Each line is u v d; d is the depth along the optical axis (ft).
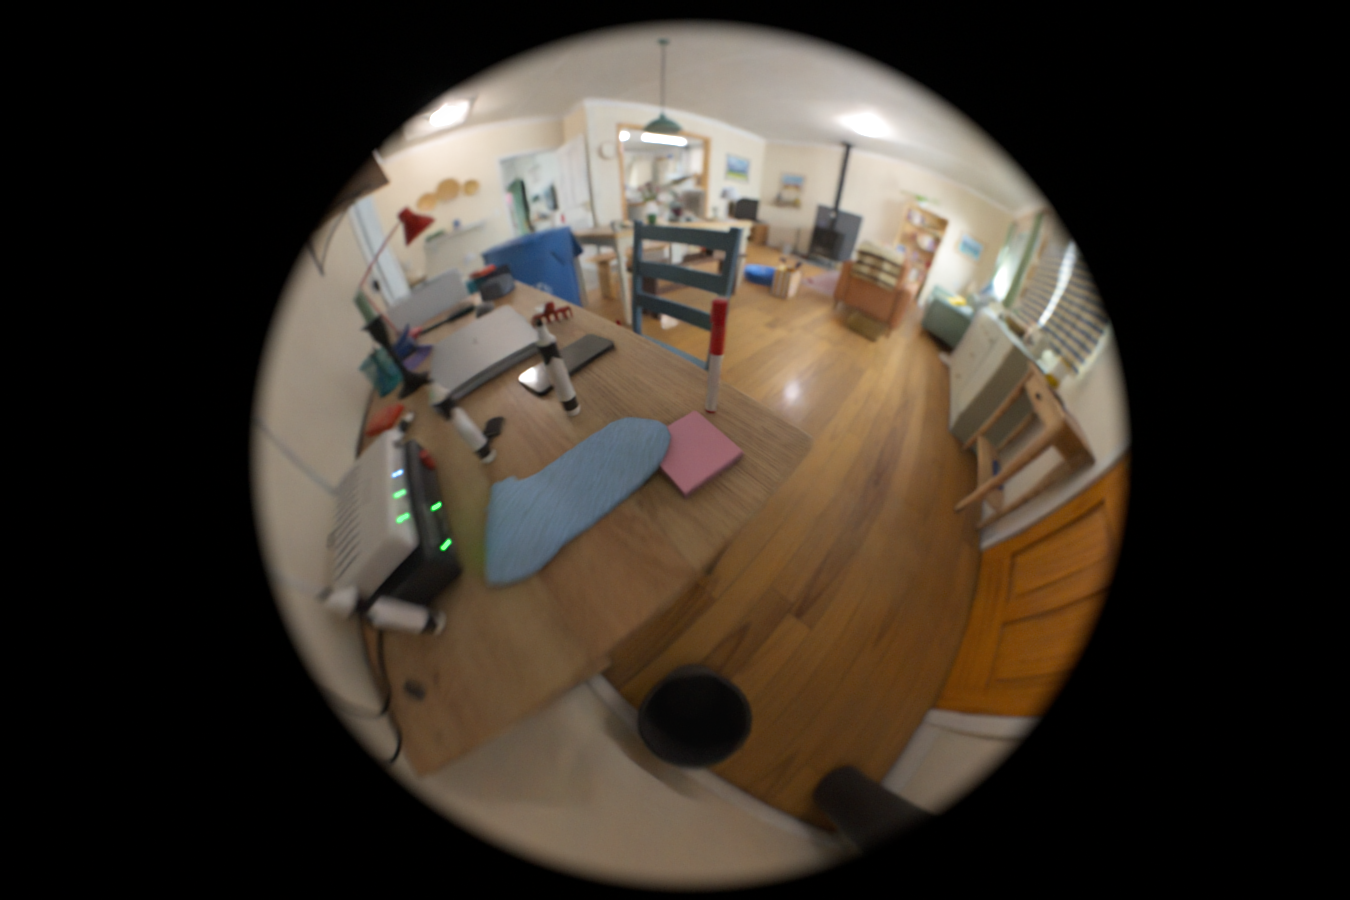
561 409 1.015
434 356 1.266
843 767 1.331
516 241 3.544
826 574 2.860
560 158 6.150
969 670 1.463
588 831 0.334
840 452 4.000
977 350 4.135
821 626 2.481
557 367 0.794
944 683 1.691
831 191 9.877
